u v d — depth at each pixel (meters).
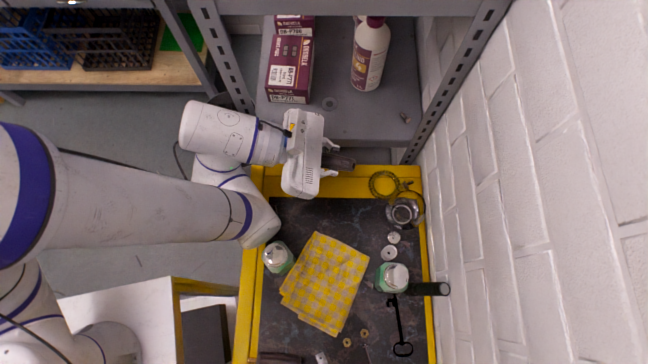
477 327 0.560
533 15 0.418
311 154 0.730
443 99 0.683
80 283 1.704
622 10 0.289
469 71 0.608
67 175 0.296
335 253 0.820
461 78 0.618
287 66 0.864
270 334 0.771
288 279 0.803
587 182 0.326
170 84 1.807
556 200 0.370
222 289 1.317
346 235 0.843
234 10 0.486
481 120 0.556
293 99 0.884
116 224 0.360
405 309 0.785
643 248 0.267
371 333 0.769
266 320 0.780
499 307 0.490
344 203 0.871
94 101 2.055
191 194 0.481
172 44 1.879
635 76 0.276
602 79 0.310
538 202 0.403
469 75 0.607
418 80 0.926
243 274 0.819
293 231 0.848
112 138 1.971
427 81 0.877
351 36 0.975
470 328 0.593
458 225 0.653
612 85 0.299
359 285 0.804
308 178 0.709
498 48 0.504
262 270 0.818
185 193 0.468
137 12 1.962
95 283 1.703
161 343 0.823
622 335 0.285
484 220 0.540
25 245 0.271
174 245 1.762
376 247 0.833
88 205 0.324
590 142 0.327
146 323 0.838
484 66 0.547
